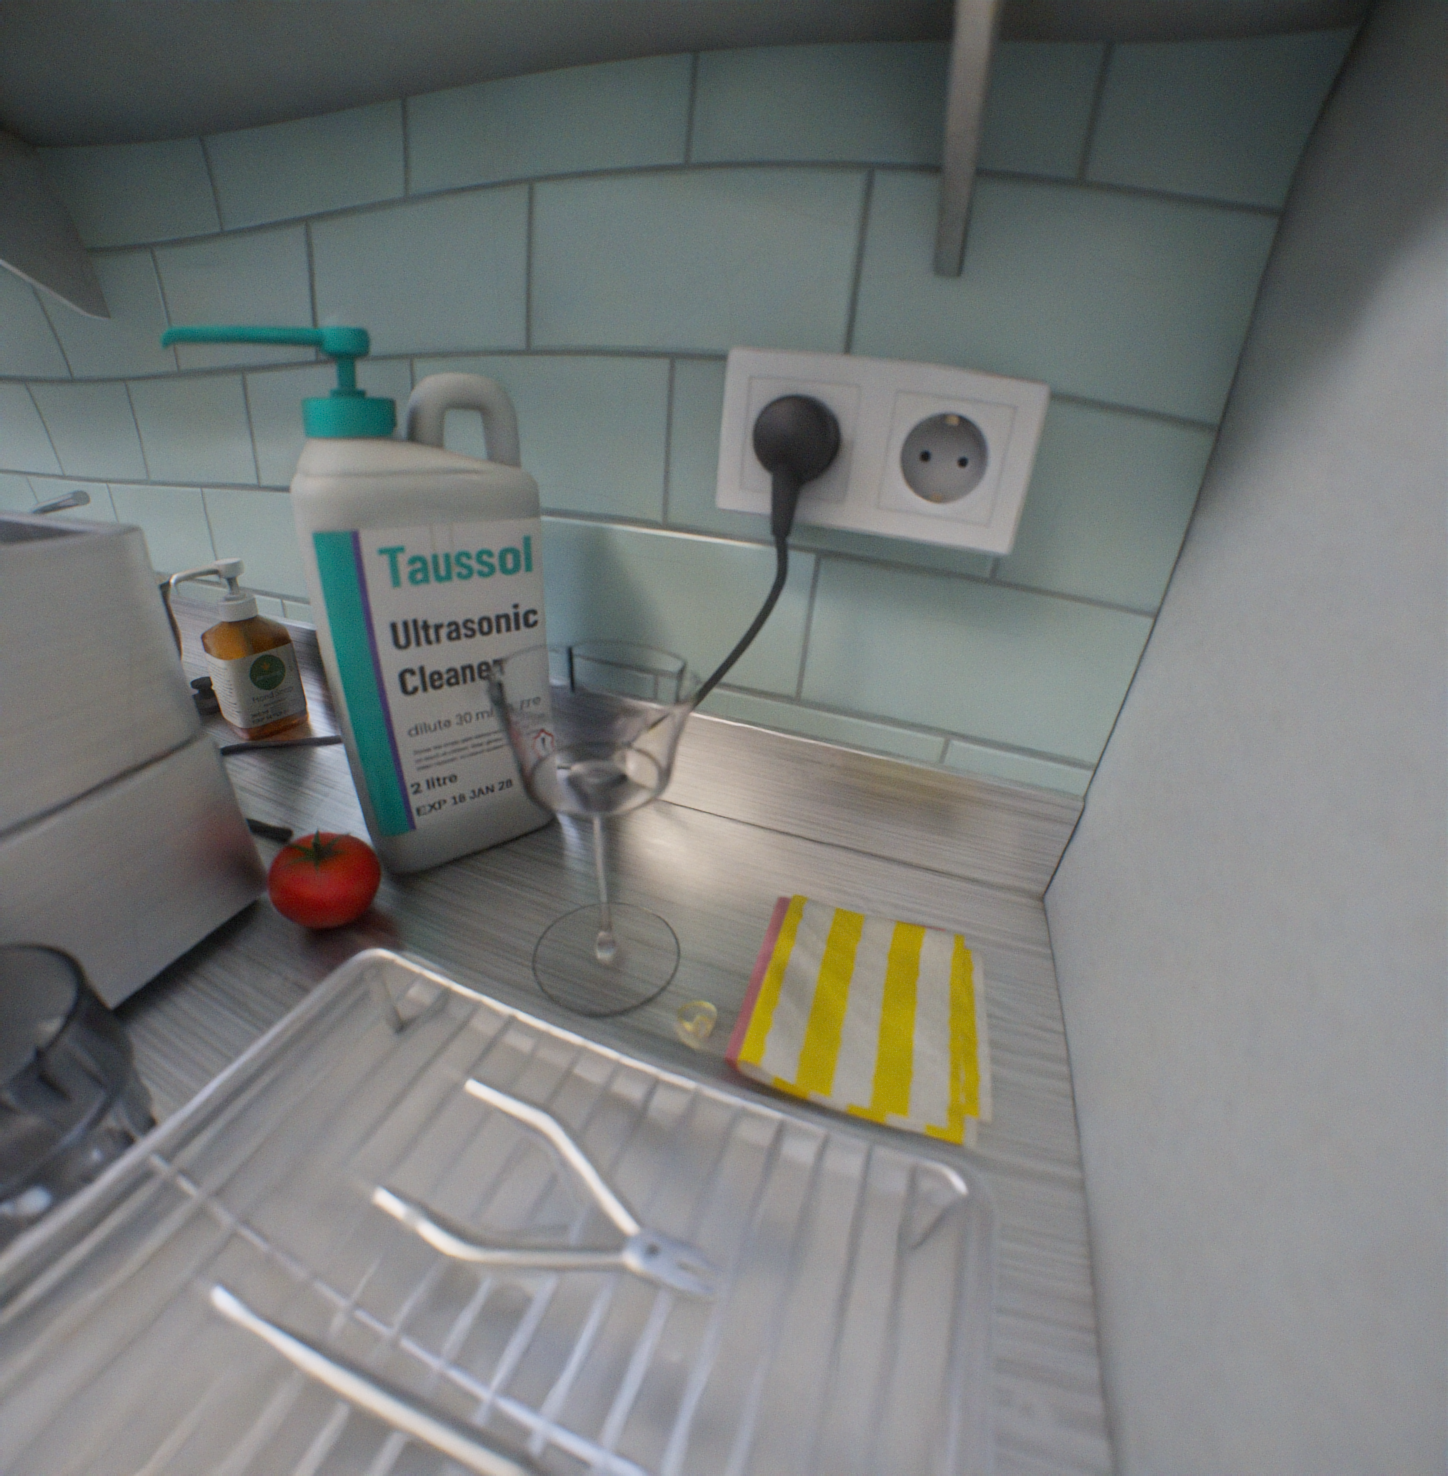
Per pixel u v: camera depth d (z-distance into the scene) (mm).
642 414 330
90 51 262
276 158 310
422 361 351
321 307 351
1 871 172
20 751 173
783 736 389
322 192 313
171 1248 154
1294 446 189
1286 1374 104
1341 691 150
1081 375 261
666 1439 137
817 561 341
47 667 177
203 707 469
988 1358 150
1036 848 372
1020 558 308
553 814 403
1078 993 292
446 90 269
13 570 162
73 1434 124
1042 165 224
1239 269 219
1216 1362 121
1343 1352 95
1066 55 202
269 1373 135
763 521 339
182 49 249
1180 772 243
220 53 248
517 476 290
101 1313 140
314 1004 208
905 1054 264
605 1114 229
